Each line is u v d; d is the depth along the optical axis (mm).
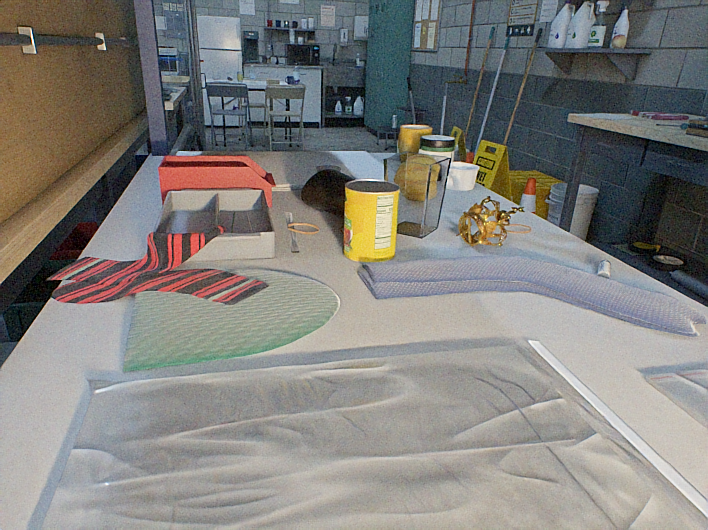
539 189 3719
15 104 895
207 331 520
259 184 943
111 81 1631
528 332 563
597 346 542
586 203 3392
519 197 3832
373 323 568
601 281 650
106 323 547
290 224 863
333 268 706
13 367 471
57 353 493
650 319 570
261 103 7148
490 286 655
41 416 412
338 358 501
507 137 4428
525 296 647
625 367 508
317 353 508
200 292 596
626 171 3338
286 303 585
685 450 405
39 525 322
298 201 1008
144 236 794
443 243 816
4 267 726
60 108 1126
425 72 6599
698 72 2817
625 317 592
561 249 811
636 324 583
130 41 1891
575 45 3469
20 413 414
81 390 443
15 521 324
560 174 3996
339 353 510
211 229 728
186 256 663
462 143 4362
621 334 568
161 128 1326
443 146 1168
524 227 908
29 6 992
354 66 8552
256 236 698
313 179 926
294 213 934
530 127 4361
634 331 575
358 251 724
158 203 957
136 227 830
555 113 4023
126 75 1879
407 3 6833
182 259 659
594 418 434
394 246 743
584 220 3472
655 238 3137
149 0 1219
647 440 413
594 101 3597
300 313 563
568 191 2849
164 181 905
